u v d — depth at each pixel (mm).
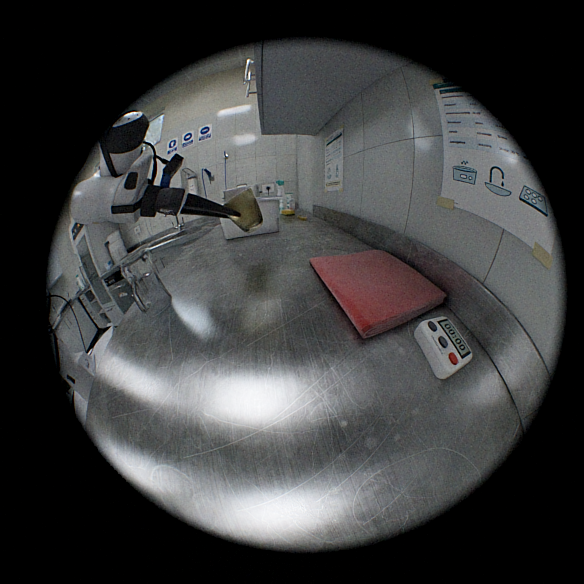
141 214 119
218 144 742
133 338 118
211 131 607
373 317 143
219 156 834
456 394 73
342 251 339
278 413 88
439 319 133
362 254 291
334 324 162
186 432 57
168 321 156
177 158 115
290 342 144
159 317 160
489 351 87
